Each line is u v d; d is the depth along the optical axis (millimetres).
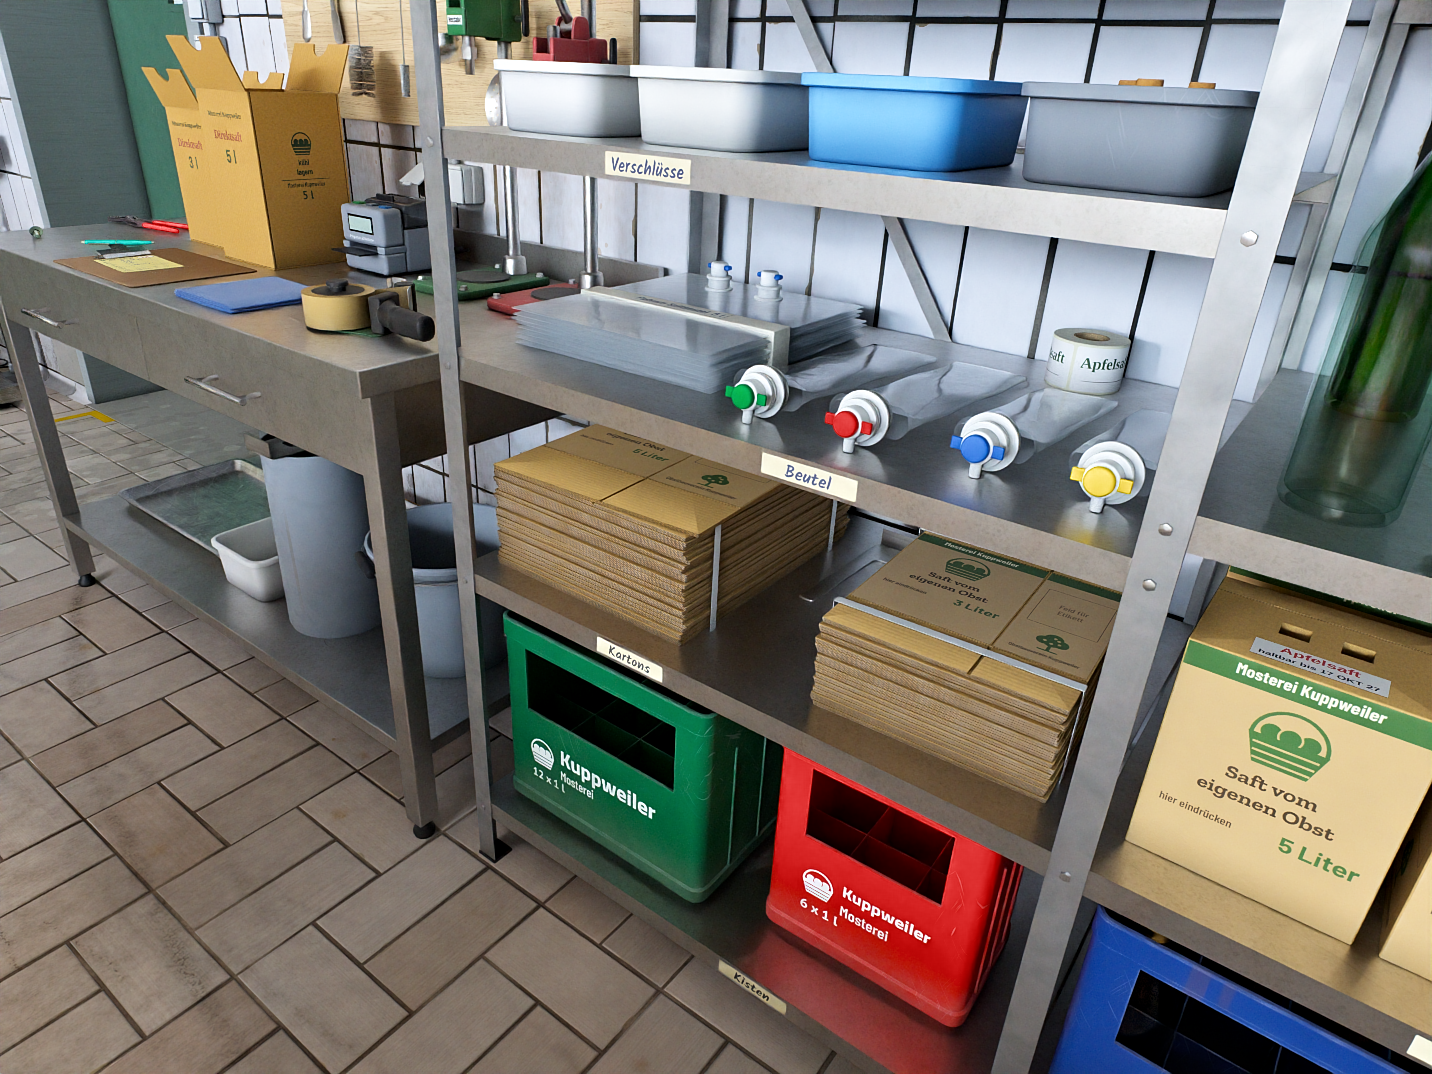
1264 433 896
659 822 1325
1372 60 984
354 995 1340
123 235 2029
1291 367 1119
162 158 3285
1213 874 864
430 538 1822
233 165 1728
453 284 1196
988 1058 1156
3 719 1853
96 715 1877
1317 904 813
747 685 1115
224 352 1470
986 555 1192
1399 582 645
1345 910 799
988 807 943
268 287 1583
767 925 1323
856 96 823
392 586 1384
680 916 1331
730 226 1561
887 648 997
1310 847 801
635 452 1338
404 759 1542
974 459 872
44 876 1507
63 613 2211
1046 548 794
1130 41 1129
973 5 1222
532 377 1123
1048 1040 1182
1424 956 774
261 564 1863
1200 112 674
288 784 1723
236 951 1397
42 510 2694
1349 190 1031
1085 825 856
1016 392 1155
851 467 904
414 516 1789
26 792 1675
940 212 755
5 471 2929
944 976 1157
